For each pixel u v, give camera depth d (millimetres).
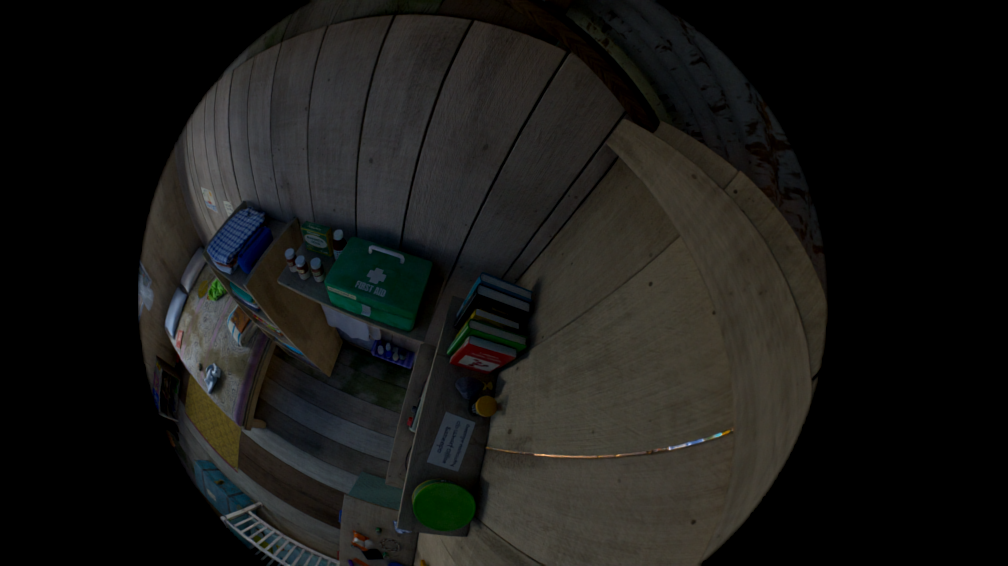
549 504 266
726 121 92
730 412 97
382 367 2036
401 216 704
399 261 721
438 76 331
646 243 310
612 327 341
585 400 334
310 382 1649
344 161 532
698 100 125
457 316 780
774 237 71
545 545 199
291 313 919
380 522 737
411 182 597
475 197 614
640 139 278
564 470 289
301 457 1216
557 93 332
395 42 233
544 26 174
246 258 512
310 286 688
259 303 617
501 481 433
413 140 483
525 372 573
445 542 480
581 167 475
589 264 466
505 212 638
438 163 537
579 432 310
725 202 120
